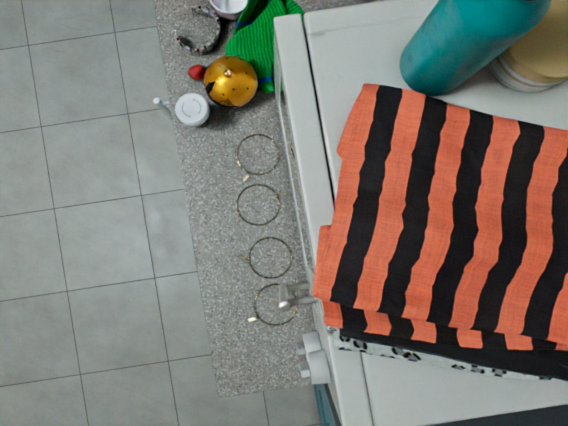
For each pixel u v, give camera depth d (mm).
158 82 1691
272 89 754
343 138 493
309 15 505
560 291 462
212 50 777
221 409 1665
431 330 470
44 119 1688
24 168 1684
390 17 505
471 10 337
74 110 1689
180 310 1673
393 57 504
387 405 496
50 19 1696
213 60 776
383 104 477
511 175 475
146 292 1674
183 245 1678
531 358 478
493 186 475
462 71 419
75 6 1698
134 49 1694
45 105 1689
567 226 461
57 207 1681
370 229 455
